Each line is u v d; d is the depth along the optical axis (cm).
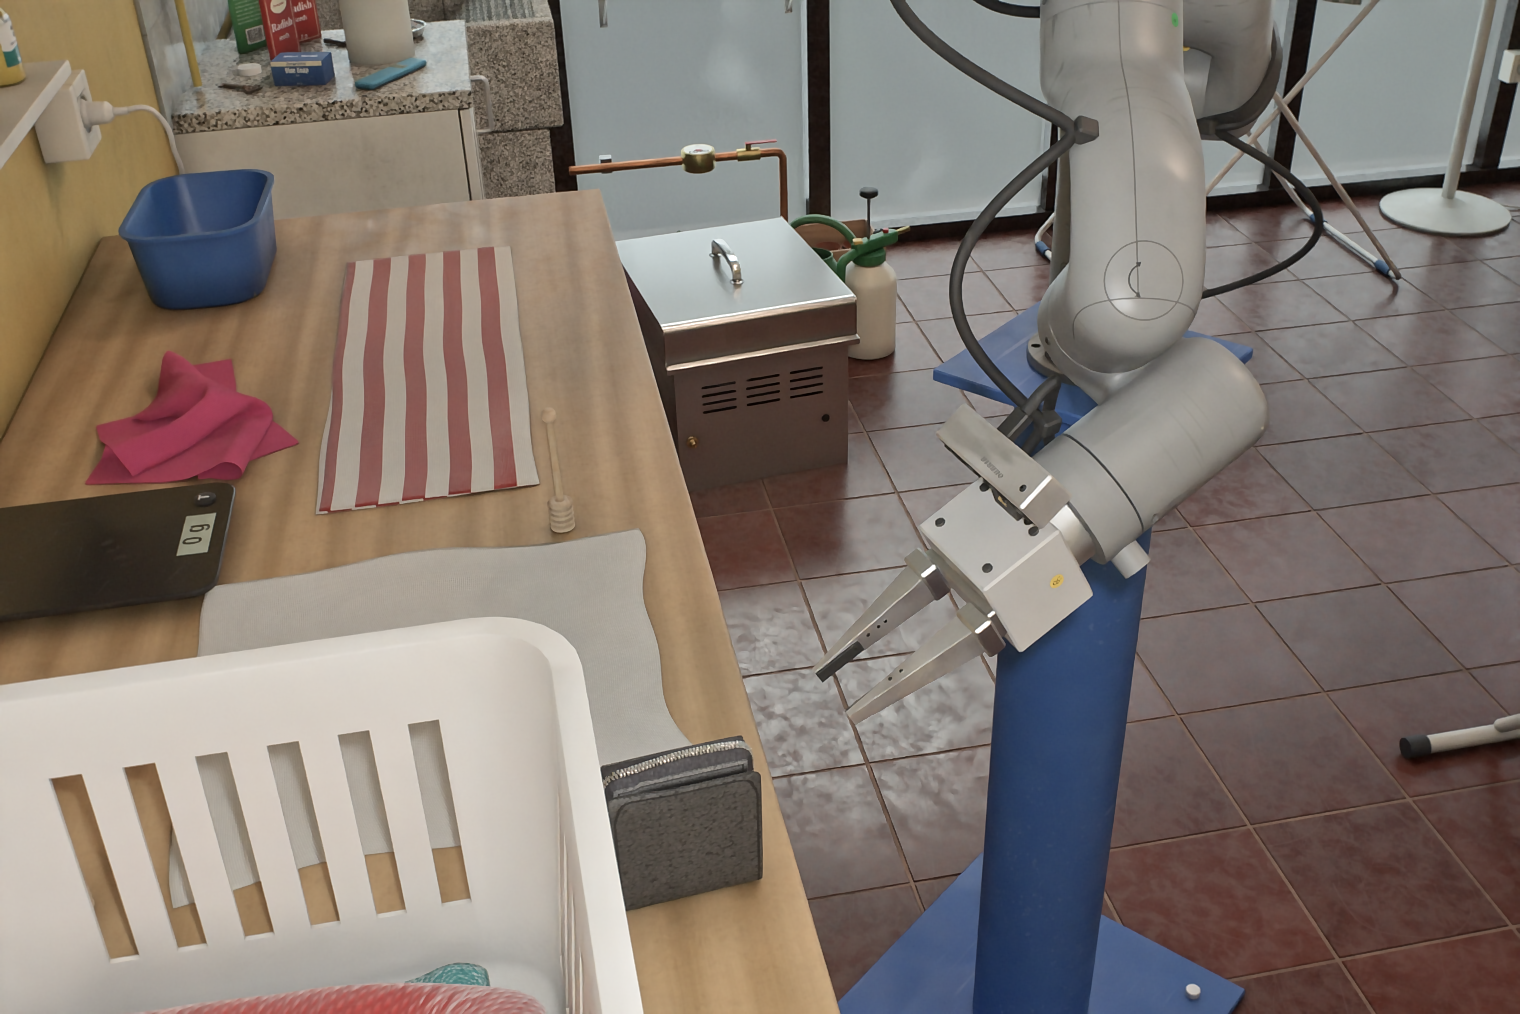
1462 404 323.0
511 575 117.9
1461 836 214.1
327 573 118.8
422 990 75.6
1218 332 356.4
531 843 79.5
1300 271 385.6
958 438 84.8
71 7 183.0
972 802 223.2
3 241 147.8
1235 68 115.2
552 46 286.5
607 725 102.2
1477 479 296.7
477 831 79.8
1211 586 268.4
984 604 84.7
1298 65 406.3
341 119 234.4
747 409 295.8
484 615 113.5
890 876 211.1
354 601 115.5
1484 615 258.5
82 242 175.5
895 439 317.0
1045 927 170.9
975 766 229.9
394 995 75.2
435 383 146.2
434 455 134.1
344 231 182.3
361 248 177.4
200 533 121.2
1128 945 197.6
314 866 91.7
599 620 112.5
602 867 60.8
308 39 264.2
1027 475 80.2
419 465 132.7
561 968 77.7
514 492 128.8
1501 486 294.4
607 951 57.1
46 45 170.5
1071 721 154.6
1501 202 423.1
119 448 132.6
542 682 73.9
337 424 139.4
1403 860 210.5
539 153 296.8
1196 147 81.8
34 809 73.8
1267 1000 190.8
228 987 81.0
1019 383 136.5
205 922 78.8
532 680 74.7
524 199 189.8
